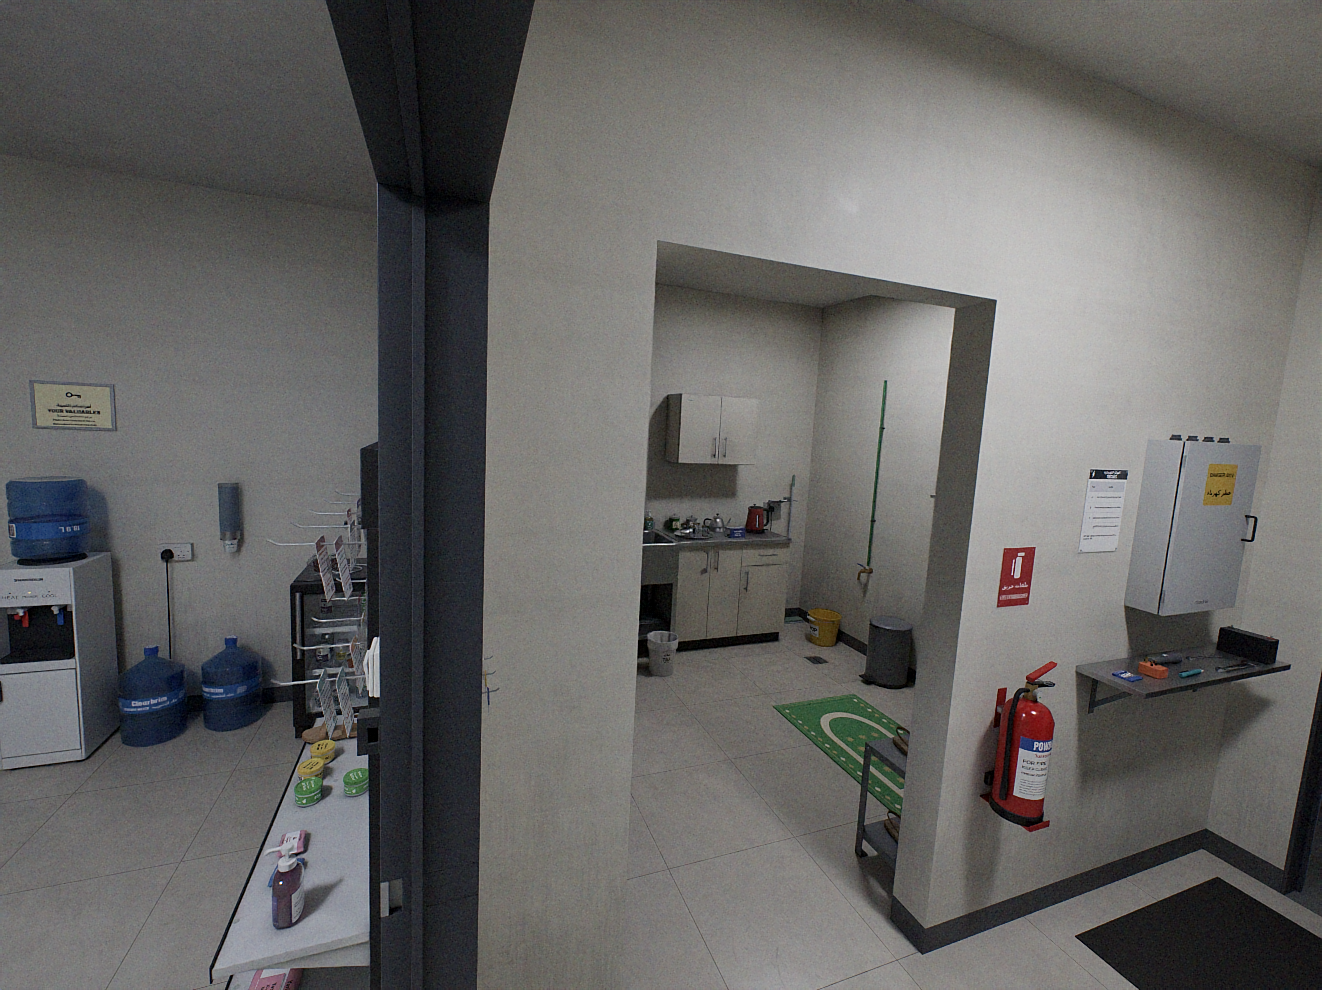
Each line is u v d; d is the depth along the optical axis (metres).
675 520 4.688
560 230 1.224
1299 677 2.245
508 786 1.337
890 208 1.519
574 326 1.260
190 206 2.947
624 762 1.439
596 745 1.405
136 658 3.103
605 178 1.244
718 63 1.303
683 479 4.799
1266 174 2.088
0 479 2.815
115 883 2.062
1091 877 2.245
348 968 1.398
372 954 1.212
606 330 1.286
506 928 1.380
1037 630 1.945
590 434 1.303
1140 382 1.978
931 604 1.913
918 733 1.961
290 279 3.140
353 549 1.384
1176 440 2.002
